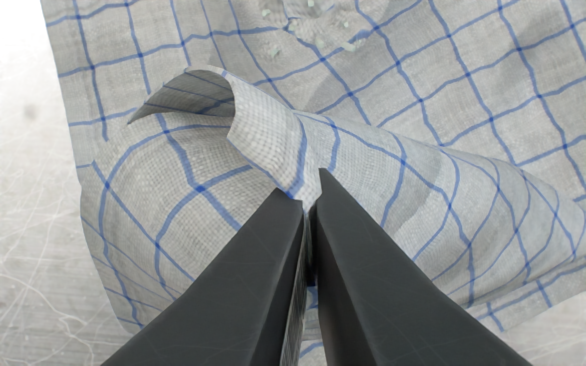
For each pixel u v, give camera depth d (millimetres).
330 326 108
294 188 114
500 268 191
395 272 95
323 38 221
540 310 258
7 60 265
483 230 175
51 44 261
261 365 87
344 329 97
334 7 215
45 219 270
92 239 173
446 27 234
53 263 271
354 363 92
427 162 157
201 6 238
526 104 248
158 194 143
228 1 223
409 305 88
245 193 136
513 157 250
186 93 150
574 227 215
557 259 212
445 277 173
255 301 90
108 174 153
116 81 261
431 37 235
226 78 115
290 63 225
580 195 242
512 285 206
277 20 215
